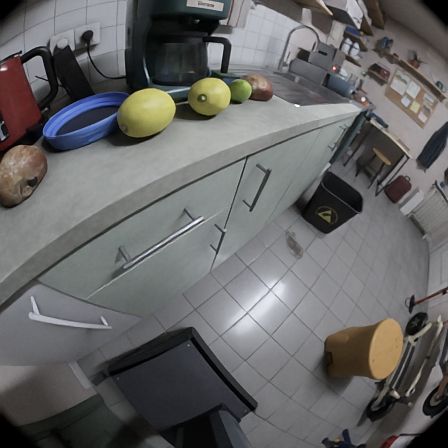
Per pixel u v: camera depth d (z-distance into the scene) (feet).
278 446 1.341
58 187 0.576
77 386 1.398
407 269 4.111
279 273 3.624
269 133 1.002
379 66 3.536
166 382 1.630
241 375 2.401
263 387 2.273
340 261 3.976
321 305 3.300
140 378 1.589
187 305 3.033
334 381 2.277
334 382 2.262
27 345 0.652
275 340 2.834
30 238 0.434
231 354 2.622
